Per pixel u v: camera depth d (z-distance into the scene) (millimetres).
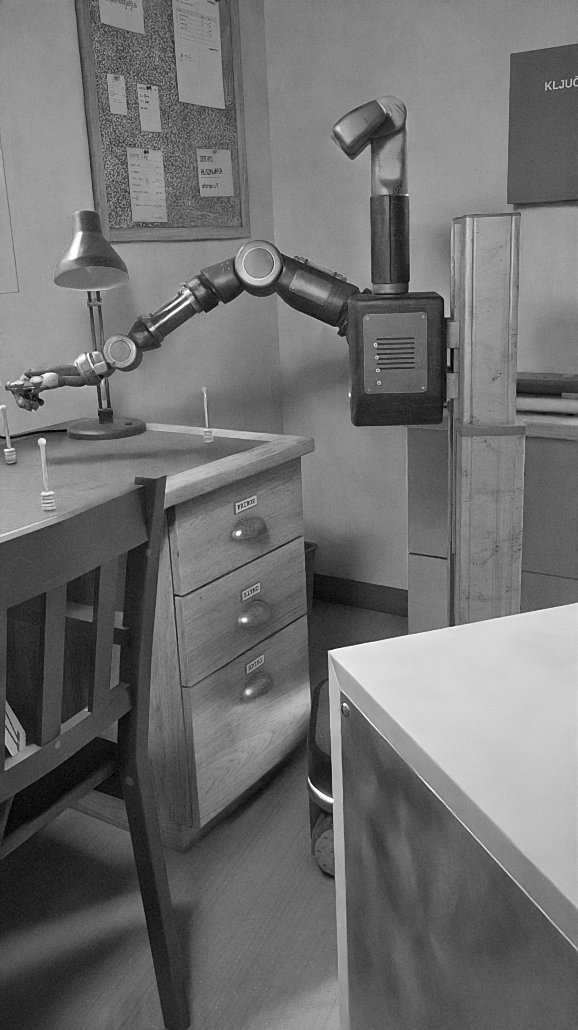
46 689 1057
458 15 2321
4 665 979
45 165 2027
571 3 2174
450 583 1749
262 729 1876
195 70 2378
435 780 498
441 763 493
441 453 2125
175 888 1692
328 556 2974
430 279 2542
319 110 2594
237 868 1740
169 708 1695
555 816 444
